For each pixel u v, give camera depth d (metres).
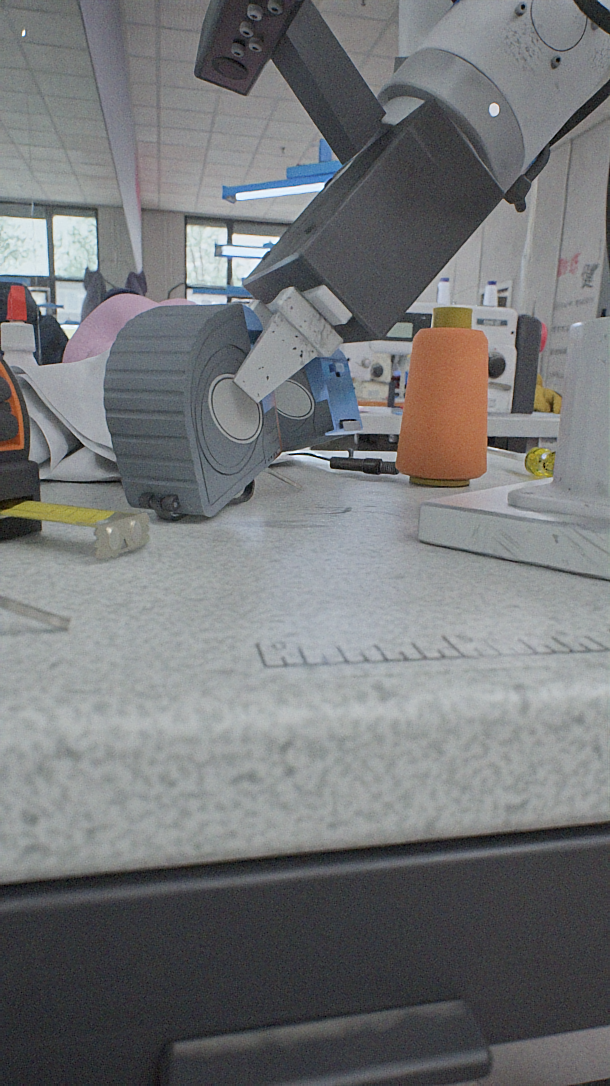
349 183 0.302
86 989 0.156
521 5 0.303
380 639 0.185
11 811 0.140
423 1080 0.158
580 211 7.806
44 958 0.152
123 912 0.154
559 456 0.304
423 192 0.291
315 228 0.290
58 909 0.150
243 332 0.324
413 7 0.380
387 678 0.161
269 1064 0.157
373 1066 0.158
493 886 0.172
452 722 0.156
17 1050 0.156
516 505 0.291
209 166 9.484
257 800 0.150
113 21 4.649
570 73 0.318
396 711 0.154
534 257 8.773
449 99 0.307
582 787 0.167
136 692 0.149
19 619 0.190
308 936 0.165
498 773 0.161
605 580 0.250
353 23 5.584
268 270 0.332
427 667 0.167
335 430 0.552
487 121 0.310
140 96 7.190
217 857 0.153
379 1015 0.170
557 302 8.279
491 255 9.907
